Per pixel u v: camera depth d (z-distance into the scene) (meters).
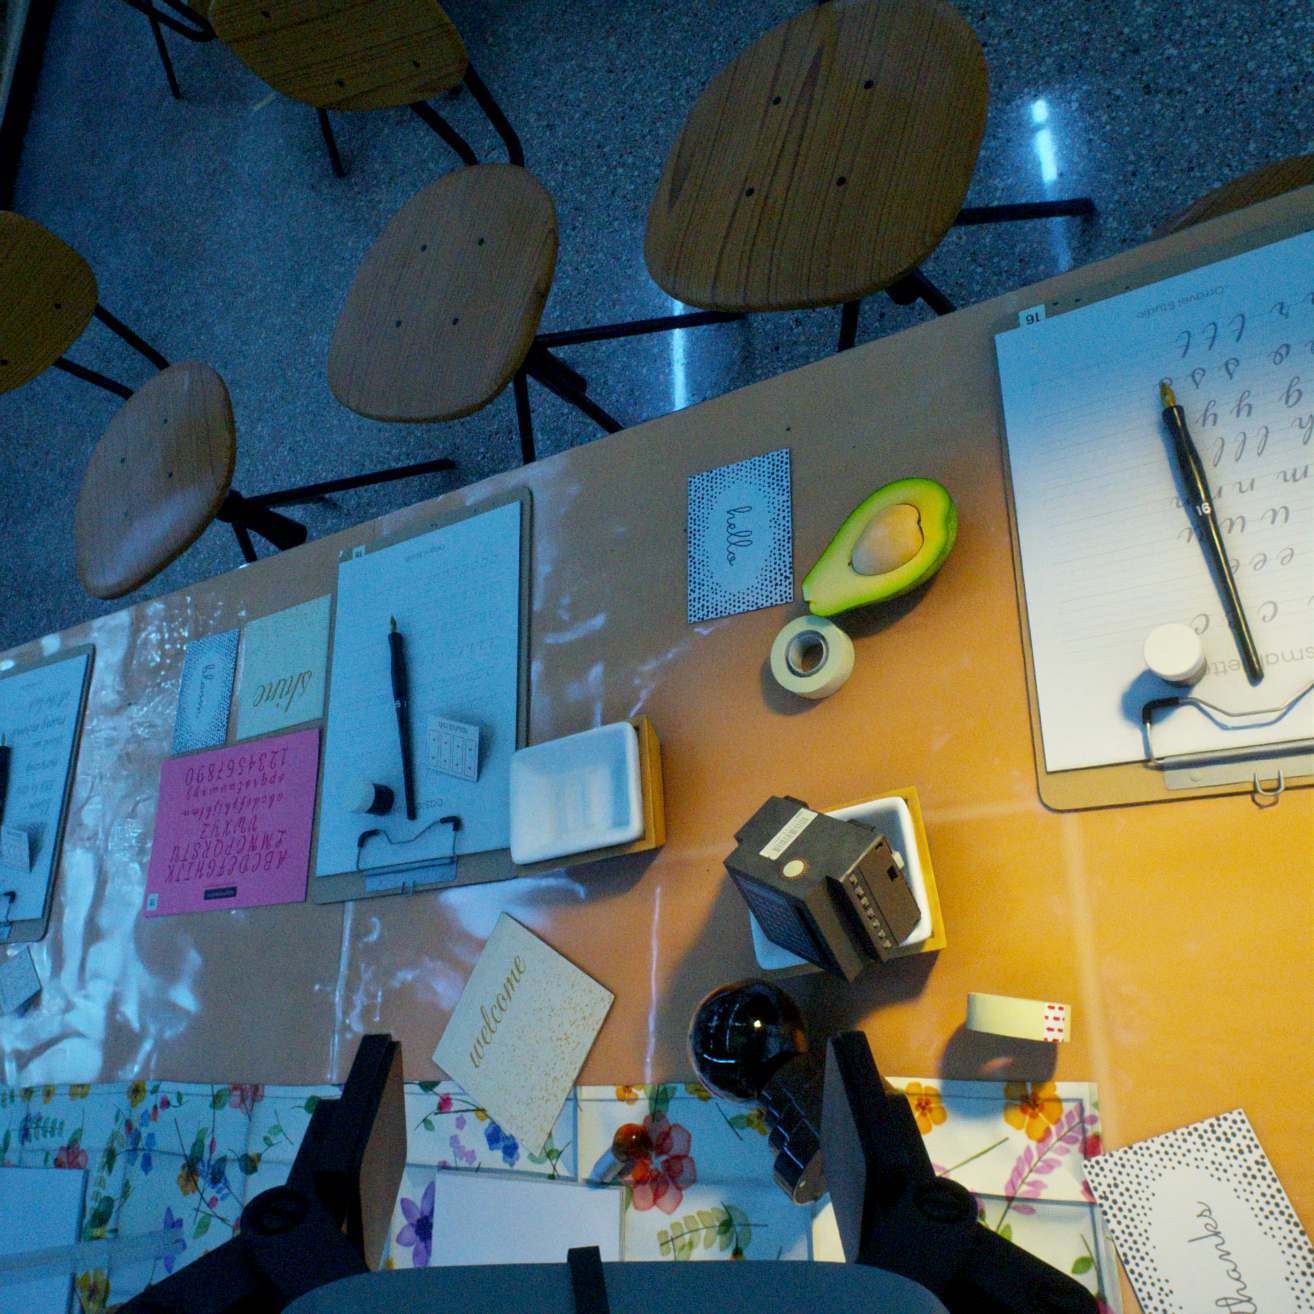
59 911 1.204
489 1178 0.800
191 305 2.992
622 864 0.818
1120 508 0.680
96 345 3.242
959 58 1.171
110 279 3.308
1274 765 0.598
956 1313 0.179
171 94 3.420
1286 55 1.502
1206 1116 0.576
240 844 1.064
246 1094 0.967
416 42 1.340
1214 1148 0.568
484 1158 0.814
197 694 1.169
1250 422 0.651
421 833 0.920
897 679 0.737
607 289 2.113
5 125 3.976
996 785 0.682
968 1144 0.634
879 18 1.249
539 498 0.968
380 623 1.031
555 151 2.311
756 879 0.618
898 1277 0.161
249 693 1.121
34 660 1.375
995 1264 0.179
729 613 0.824
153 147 3.389
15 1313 1.053
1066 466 0.706
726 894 0.764
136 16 3.738
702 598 0.841
